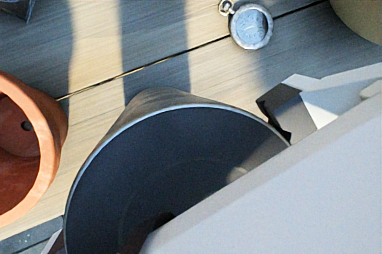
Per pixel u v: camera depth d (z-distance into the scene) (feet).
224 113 0.202
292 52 0.892
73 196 0.193
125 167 0.196
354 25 0.718
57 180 0.830
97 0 0.749
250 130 0.209
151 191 0.206
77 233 0.199
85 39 0.763
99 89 0.799
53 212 0.848
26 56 0.743
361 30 0.706
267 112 0.252
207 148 0.205
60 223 3.718
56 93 0.778
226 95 0.879
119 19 0.770
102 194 0.197
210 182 0.214
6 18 0.716
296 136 0.226
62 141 0.694
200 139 0.202
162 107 0.199
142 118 0.196
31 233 3.669
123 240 0.209
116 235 0.205
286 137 0.234
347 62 0.938
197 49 0.831
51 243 0.275
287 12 0.864
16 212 0.523
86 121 0.811
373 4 0.586
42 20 0.733
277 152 0.217
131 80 0.811
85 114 0.806
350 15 0.695
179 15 0.799
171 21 0.798
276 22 0.860
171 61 0.822
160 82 0.829
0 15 0.711
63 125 0.709
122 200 0.201
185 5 0.797
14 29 0.724
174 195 0.210
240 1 0.825
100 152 0.190
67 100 0.788
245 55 0.863
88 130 0.817
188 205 0.214
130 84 0.813
